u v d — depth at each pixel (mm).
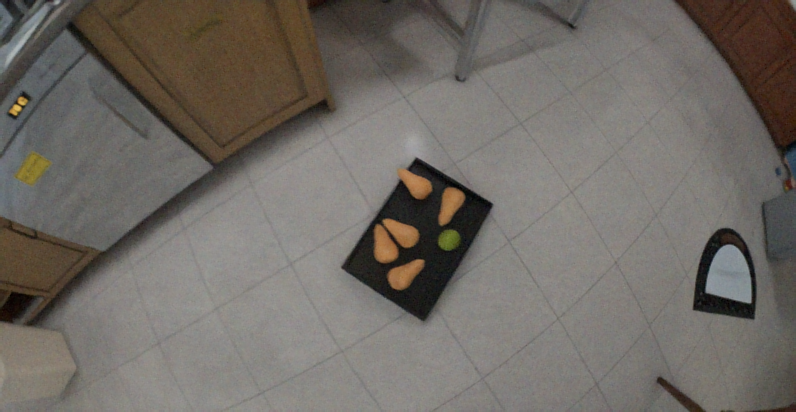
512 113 1234
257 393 913
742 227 1081
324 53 1319
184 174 940
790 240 820
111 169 689
